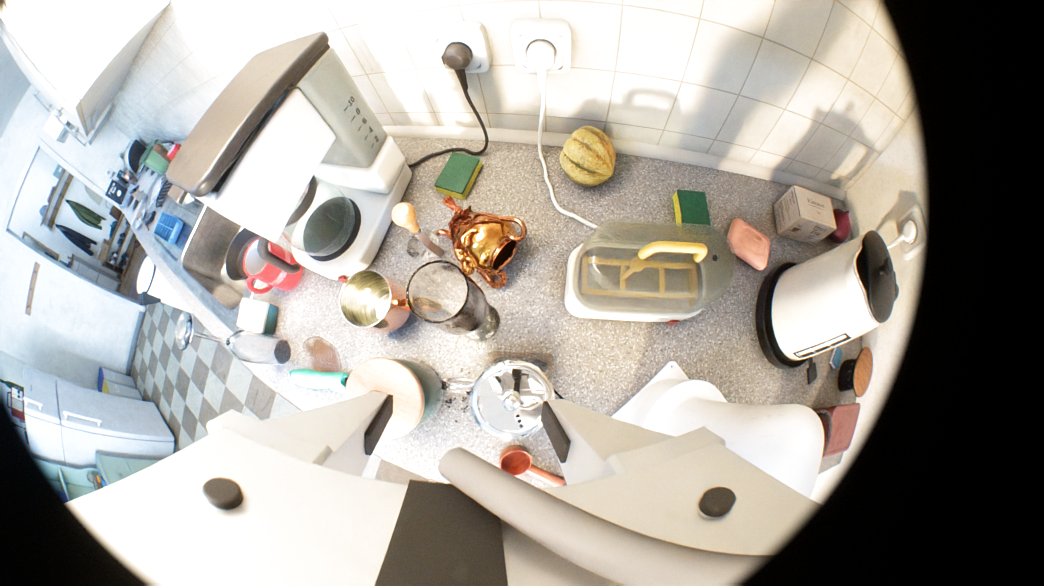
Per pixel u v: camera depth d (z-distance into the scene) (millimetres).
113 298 1636
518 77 423
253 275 443
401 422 271
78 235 1889
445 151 571
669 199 399
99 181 1510
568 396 313
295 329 472
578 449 59
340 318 461
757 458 55
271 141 284
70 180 1752
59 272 1013
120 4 246
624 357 314
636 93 363
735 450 78
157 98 824
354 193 533
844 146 164
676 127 379
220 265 837
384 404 92
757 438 67
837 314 97
